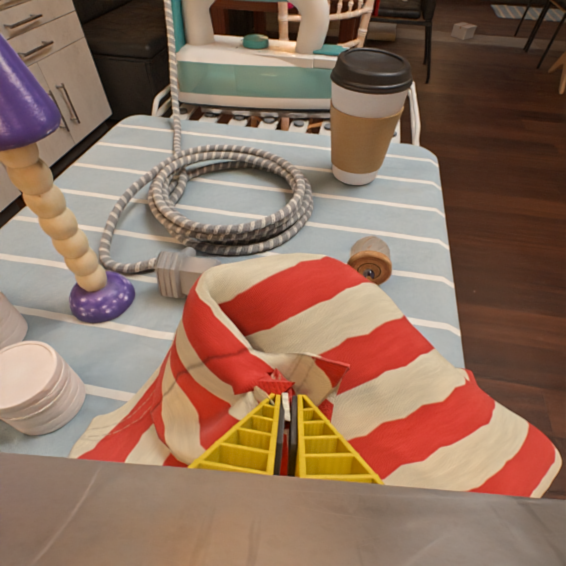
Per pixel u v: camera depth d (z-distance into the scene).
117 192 0.345
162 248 0.296
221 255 0.292
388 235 0.313
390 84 0.280
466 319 1.359
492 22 4.083
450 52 3.368
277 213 0.286
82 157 0.384
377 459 0.150
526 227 1.722
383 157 0.341
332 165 0.365
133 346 0.236
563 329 1.339
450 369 0.164
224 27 2.165
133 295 0.258
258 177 0.367
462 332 1.320
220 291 0.146
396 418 0.152
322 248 0.301
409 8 2.527
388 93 0.282
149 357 0.231
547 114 2.542
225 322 0.143
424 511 0.051
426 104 2.604
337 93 0.298
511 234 1.685
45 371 0.183
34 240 0.299
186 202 0.337
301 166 0.382
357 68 0.278
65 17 1.732
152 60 1.972
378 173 0.377
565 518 0.052
